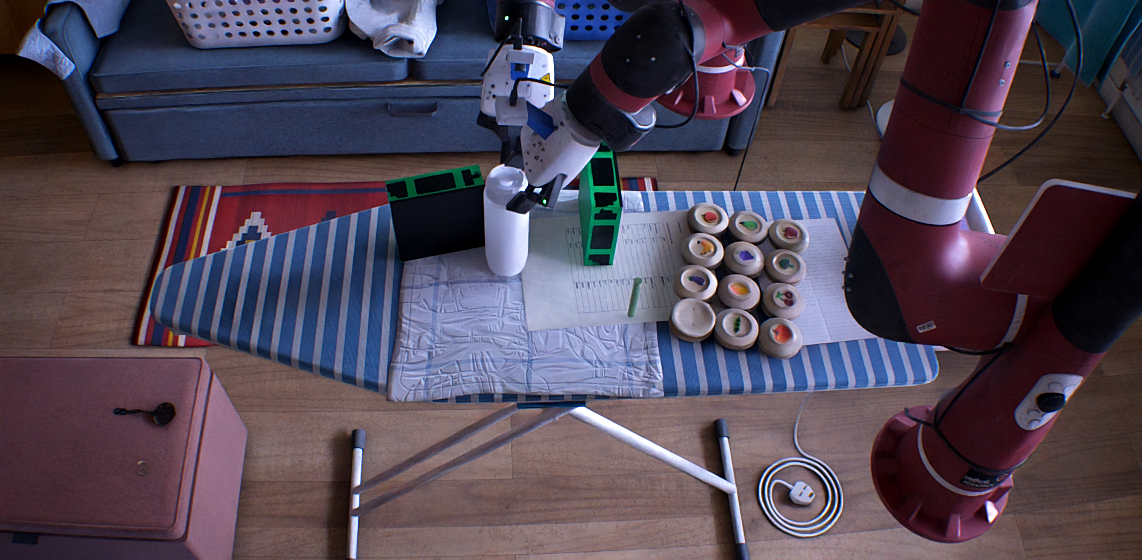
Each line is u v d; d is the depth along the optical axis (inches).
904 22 128.97
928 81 29.79
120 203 97.87
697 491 80.57
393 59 90.96
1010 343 34.74
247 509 76.61
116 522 59.43
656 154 107.17
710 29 38.66
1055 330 31.94
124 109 92.39
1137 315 29.12
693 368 47.83
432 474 69.34
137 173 100.90
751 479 81.56
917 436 42.35
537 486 80.07
